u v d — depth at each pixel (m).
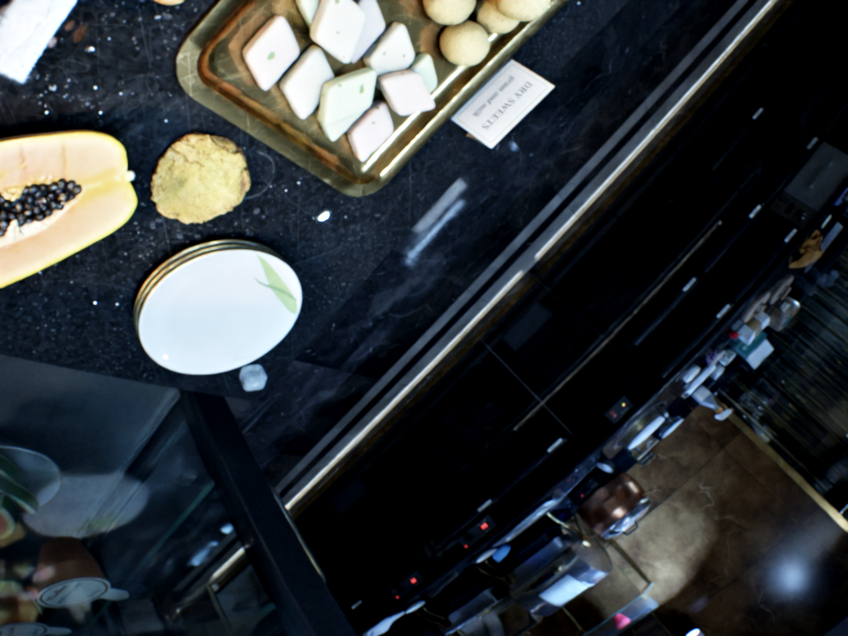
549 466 2.208
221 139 0.362
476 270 2.276
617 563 2.614
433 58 0.409
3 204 0.259
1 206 0.262
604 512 2.295
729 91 2.179
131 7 0.266
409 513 2.514
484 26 0.388
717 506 2.421
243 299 0.457
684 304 2.077
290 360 0.585
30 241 0.286
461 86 0.432
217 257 0.405
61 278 0.362
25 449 0.457
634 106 2.078
